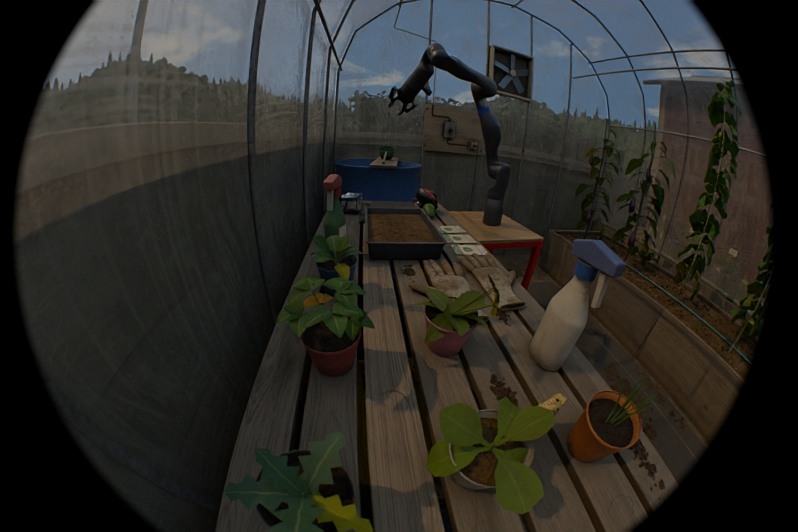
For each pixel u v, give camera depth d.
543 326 0.349
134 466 0.082
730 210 1.135
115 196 0.189
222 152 0.465
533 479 0.128
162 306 0.280
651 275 1.322
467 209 2.292
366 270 0.636
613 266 0.235
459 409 0.195
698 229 0.827
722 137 0.541
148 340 0.235
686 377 0.600
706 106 1.211
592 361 1.067
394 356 0.379
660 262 1.472
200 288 0.397
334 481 0.148
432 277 0.590
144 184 0.243
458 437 0.177
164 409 0.224
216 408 0.370
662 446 0.433
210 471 0.267
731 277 1.054
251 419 0.239
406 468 0.207
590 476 0.152
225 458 0.333
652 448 0.144
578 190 1.915
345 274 0.476
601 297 0.262
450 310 0.386
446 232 0.918
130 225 0.220
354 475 0.195
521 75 1.713
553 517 0.119
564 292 0.320
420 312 0.490
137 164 0.223
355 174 1.360
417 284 0.552
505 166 1.100
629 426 0.157
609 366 1.001
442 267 0.672
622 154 2.552
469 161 2.109
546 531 0.106
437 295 0.409
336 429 0.250
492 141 1.048
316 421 0.257
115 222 0.192
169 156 0.293
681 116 1.663
